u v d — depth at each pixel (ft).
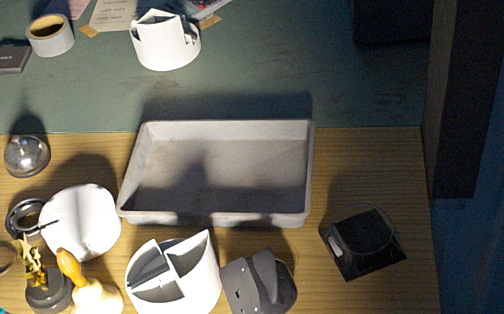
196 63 4.376
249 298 2.872
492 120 3.001
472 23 2.513
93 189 3.470
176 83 4.262
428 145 3.396
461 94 2.793
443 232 3.694
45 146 3.900
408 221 3.282
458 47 2.606
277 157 3.680
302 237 3.301
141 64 4.449
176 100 4.147
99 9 4.981
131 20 4.823
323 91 4.021
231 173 3.644
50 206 3.428
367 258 3.083
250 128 3.752
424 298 2.982
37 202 3.633
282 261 3.043
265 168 3.635
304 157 3.652
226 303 3.101
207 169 3.688
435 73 3.078
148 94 4.224
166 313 2.936
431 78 3.234
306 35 4.424
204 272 2.886
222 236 3.372
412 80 3.982
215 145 3.809
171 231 3.439
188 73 4.316
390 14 3.957
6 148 3.838
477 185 3.358
